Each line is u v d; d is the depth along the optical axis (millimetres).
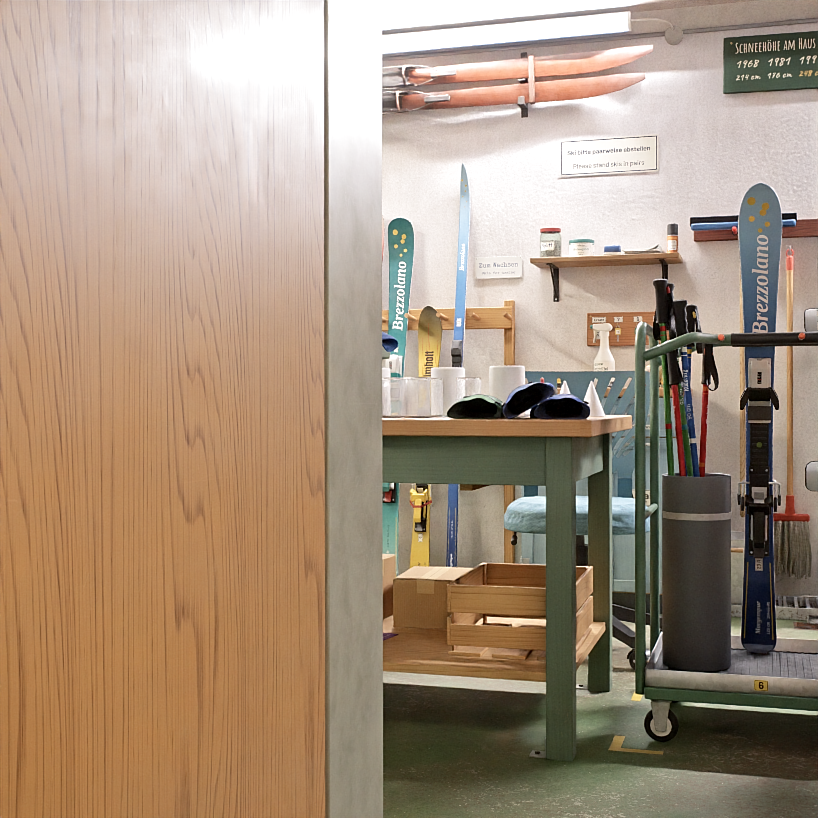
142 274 661
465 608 2839
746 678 2697
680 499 2893
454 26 4919
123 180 642
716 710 3075
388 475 2780
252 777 802
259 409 814
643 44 4808
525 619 3315
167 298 689
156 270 676
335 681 1012
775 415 4666
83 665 604
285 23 859
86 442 607
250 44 800
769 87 4648
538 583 3185
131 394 650
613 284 4847
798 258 4638
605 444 3269
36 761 565
